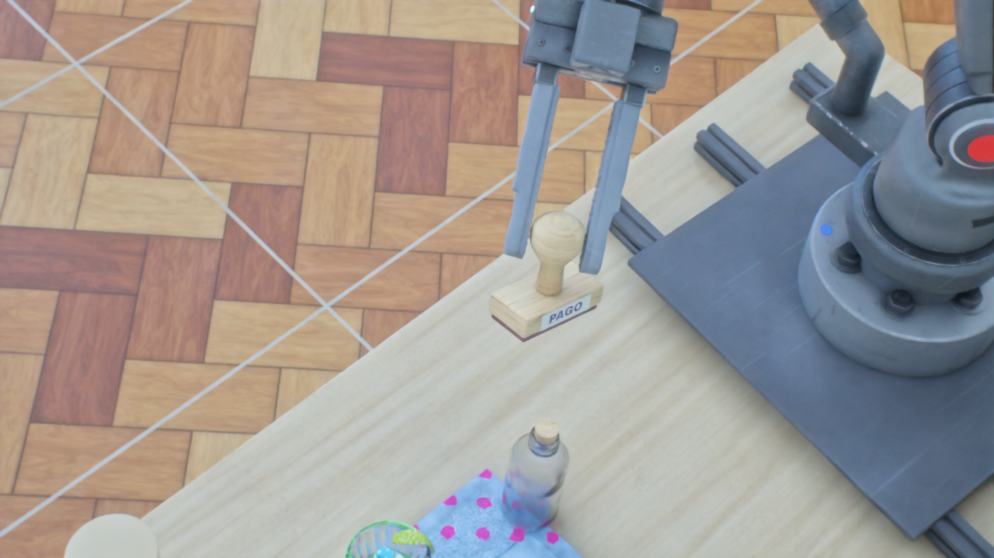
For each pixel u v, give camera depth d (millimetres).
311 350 2233
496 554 1095
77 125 2438
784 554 1115
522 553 1096
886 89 1374
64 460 2112
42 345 2211
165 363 2206
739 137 1333
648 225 1246
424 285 2310
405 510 1115
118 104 2468
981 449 1142
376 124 2479
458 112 2504
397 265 2327
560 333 1208
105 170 2392
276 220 2360
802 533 1125
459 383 1177
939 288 1117
